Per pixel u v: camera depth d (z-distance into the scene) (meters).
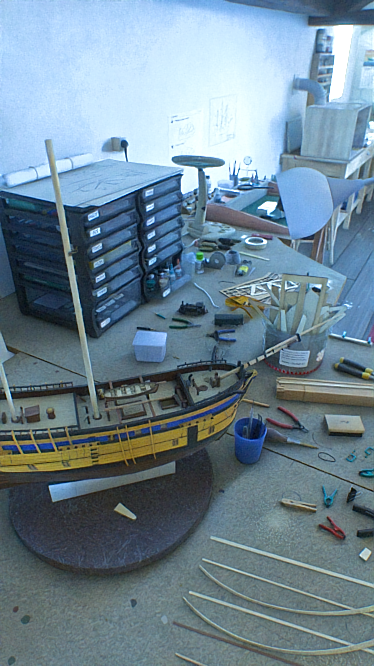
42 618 0.790
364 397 1.243
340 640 0.758
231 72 3.005
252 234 2.398
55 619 0.789
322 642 0.757
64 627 0.778
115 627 0.778
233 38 2.910
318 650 0.742
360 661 0.733
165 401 0.978
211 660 0.735
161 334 1.581
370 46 5.523
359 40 5.547
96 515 0.927
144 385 0.934
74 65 1.854
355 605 0.807
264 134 3.768
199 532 0.930
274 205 2.761
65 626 0.779
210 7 2.592
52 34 1.724
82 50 1.870
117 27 2.006
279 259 2.141
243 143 3.459
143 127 2.352
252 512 0.970
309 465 1.081
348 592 0.826
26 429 0.811
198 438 0.930
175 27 2.362
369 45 5.523
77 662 0.733
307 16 3.901
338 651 0.742
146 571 0.861
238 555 0.888
